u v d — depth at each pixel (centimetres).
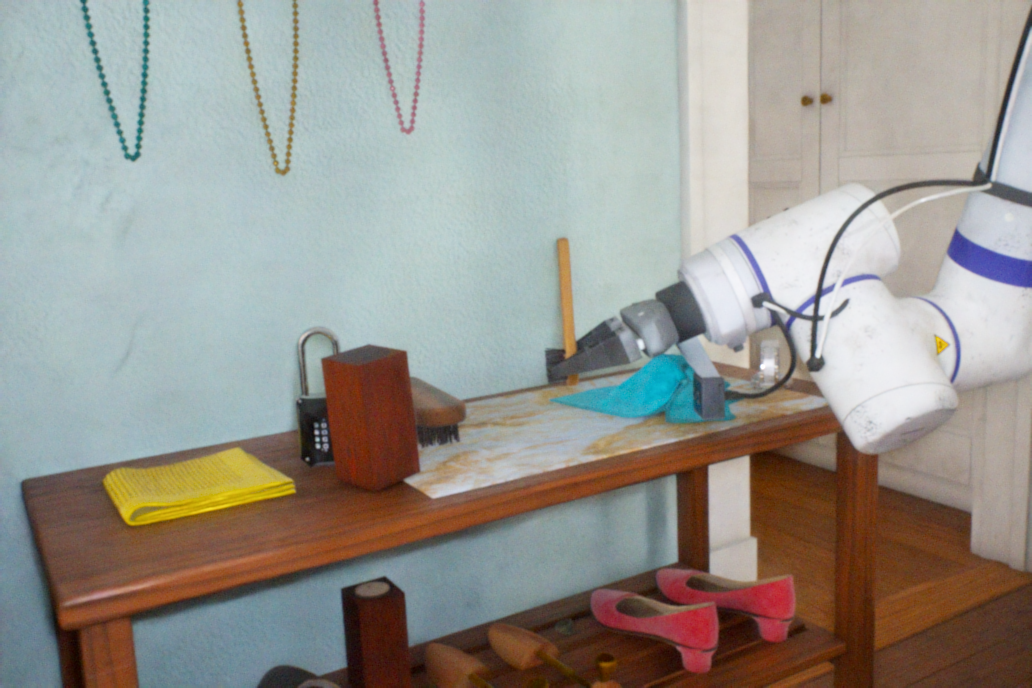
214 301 105.0
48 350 97.1
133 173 99.1
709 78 135.2
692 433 97.0
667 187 135.6
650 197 134.3
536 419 105.4
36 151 94.3
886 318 85.4
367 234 113.2
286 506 81.7
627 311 96.2
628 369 130.2
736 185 140.2
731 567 147.9
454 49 116.0
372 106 111.6
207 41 101.3
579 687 106.0
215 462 92.2
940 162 227.3
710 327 92.0
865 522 110.1
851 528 110.4
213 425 106.6
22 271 95.0
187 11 99.9
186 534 76.2
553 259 127.2
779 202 273.3
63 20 94.1
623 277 133.6
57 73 94.4
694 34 131.9
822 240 89.7
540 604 133.2
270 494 84.3
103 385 100.2
